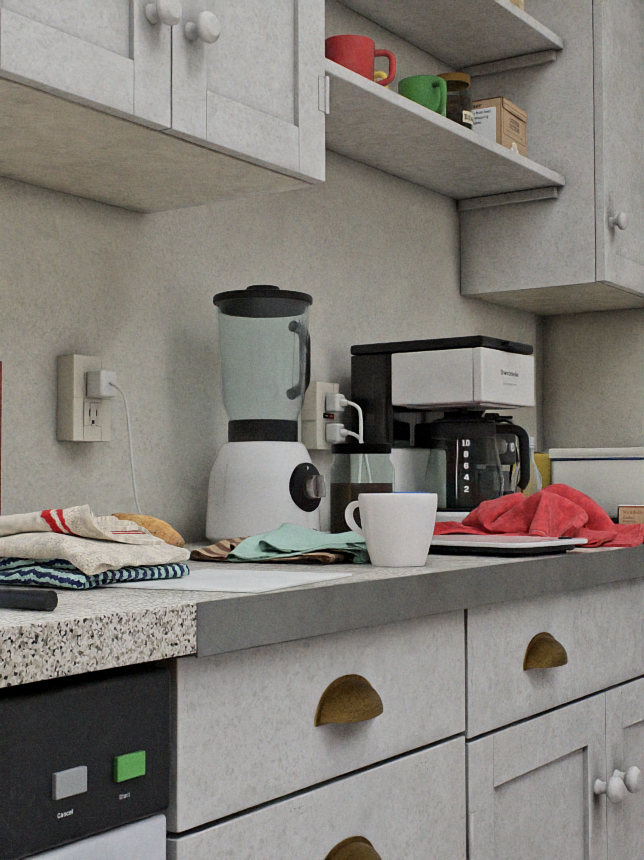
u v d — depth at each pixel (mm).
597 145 2484
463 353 2066
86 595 1023
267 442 1786
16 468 1618
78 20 1293
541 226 2544
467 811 1357
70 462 1698
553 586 1501
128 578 1108
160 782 943
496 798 1428
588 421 2918
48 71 1246
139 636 900
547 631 1536
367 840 1181
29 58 1225
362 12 2328
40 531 1110
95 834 897
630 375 2864
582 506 1814
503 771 1427
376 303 2365
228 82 1499
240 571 1247
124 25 1350
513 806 1464
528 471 2154
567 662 1521
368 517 1347
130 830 921
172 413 1874
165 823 953
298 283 2155
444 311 2587
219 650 975
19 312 1629
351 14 2318
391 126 2089
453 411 2264
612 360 2889
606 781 1683
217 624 974
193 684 982
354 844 1155
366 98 1936
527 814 1494
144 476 1819
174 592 1046
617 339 2884
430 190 2551
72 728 869
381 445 1900
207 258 1952
